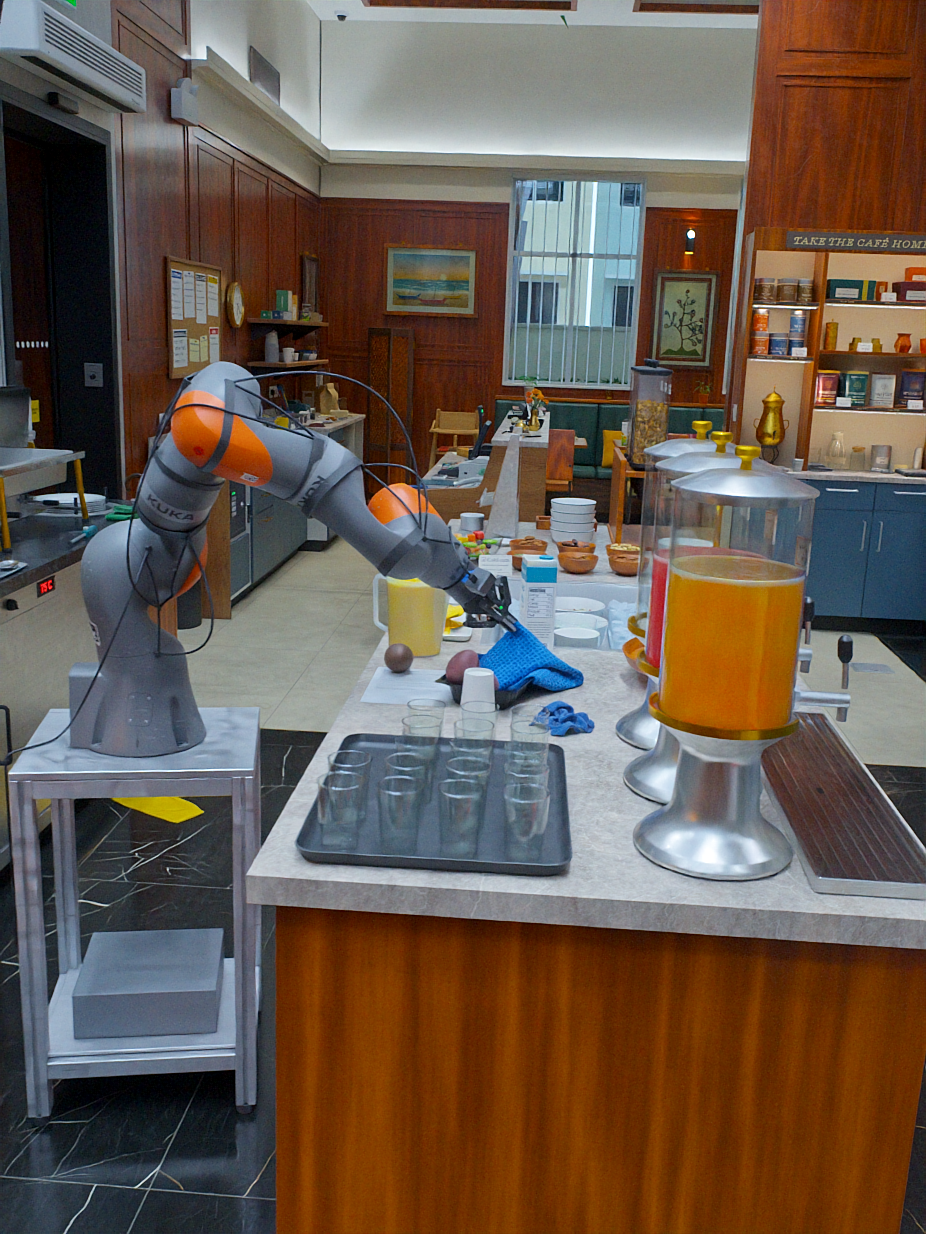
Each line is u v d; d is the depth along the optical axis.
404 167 10.274
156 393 6.393
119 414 5.799
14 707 3.225
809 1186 1.538
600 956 1.483
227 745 2.333
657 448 1.895
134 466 6.111
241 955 2.300
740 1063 1.503
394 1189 1.585
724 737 1.448
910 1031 1.476
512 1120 1.547
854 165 6.435
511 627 2.254
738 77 9.952
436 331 10.618
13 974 2.863
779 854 1.522
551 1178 1.563
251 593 7.091
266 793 4.040
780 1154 1.530
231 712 2.535
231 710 2.548
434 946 1.496
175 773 2.194
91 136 5.276
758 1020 1.488
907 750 4.722
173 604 4.572
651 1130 1.535
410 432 10.456
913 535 6.481
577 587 3.296
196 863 3.493
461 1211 1.585
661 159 10.042
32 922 2.224
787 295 6.374
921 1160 2.323
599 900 1.433
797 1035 1.488
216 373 1.979
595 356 14.394
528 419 6.449
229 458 1.940
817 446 6.758
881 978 1.462
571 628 2.719
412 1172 1.577
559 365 14.450
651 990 1.489
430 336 10.632
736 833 1.515
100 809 3.855
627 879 1.484
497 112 10.154
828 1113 1.511
